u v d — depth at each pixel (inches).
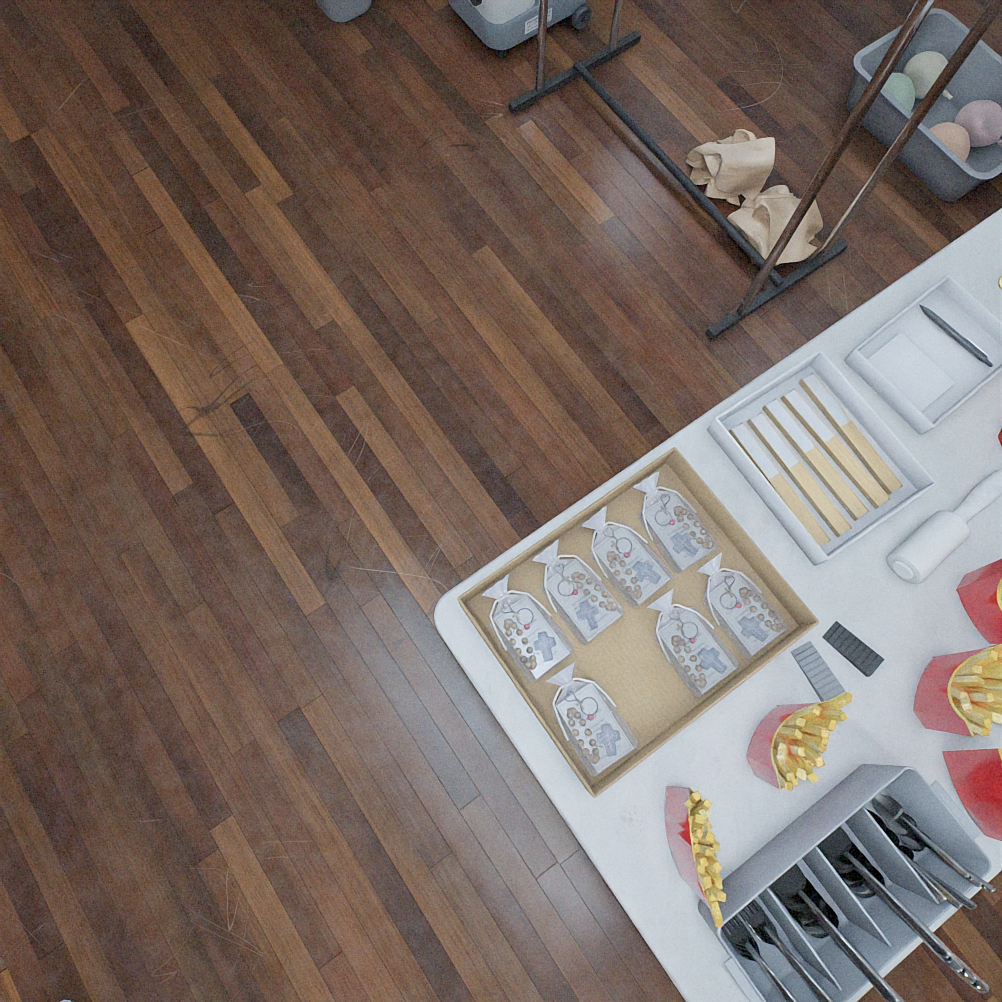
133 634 66.63
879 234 78.92
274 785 62.88
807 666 37.12
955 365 42.03
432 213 79.79
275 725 64.31
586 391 73.59
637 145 82.39
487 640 35.41
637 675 37.02
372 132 82.97
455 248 78.49
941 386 41.39
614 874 34.56
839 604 38.25
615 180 81.01
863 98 48.34
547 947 59.28
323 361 74.61
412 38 86.96
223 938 59.51
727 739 36.31
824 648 37.59
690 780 35.76
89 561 68.61
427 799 62.53
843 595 38.39
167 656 66.06
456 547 68.94
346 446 71.92
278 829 61.87
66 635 66.61
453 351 74.92
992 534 39.33
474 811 62.25
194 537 69.26
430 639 66.46
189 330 75.67
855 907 31.23
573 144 82.44
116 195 80.54
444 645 66.30
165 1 88.71
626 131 82.95
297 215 79.74
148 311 76.32
